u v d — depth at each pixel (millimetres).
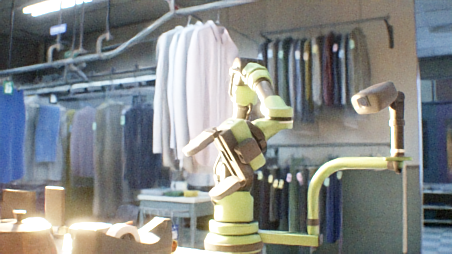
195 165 2250
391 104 934
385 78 4007
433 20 5278
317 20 4367
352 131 4124
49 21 5405
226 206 1019
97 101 7540
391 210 3898
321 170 1002
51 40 6283
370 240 3967
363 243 3996
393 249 3862
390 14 4020
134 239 639
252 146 747
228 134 748
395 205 3884
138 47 5484
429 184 7246
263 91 869
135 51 5503
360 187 4049
